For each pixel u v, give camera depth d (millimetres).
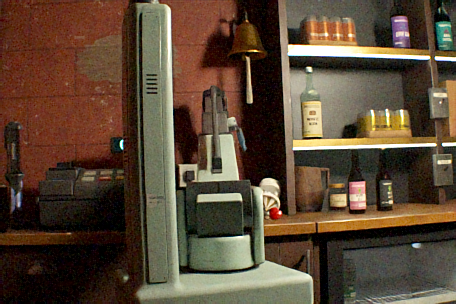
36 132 2057
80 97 2093
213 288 921
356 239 1623
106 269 1493
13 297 1443
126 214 951
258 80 2211
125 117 935
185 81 2163
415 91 2182
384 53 2008
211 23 2193
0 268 1442
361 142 1973
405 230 1651
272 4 2036
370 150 2259
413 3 2139
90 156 2088
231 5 2210
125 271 1086
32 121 2057
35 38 2074
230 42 2201
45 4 2086
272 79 2089
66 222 1545
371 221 1600
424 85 2101
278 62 1982
